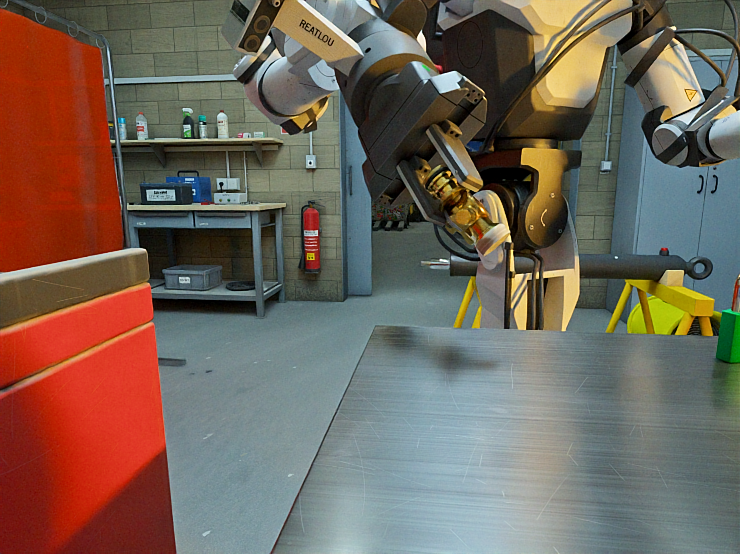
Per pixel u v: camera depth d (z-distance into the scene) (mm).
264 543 1382
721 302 3476
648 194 3400
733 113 754
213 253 4387
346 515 186
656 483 206
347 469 217
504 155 762
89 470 231
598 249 3949
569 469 216
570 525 181
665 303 2627
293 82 579
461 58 757
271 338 3272
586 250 3963
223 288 4037
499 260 764
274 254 4314
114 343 247
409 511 189
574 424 258
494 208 769
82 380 225
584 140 3804
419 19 436
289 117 671
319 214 4191
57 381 210
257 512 1515
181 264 4448
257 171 4188
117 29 4106
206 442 1933
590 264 1836
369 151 403
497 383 312
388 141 381
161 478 292
